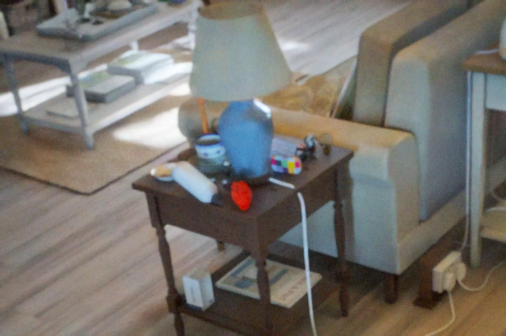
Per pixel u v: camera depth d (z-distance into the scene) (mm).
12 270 3759
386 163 2921
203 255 3715
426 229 3261
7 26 6103
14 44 4651
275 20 6279
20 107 4862
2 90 5607
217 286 3189
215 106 3338
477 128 3124
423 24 3065
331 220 3251
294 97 3652
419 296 3274
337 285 3135
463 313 3211
